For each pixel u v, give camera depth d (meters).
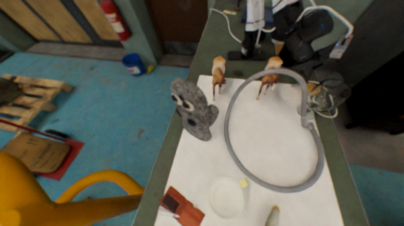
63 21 2.273
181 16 1.748
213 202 0.352
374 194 1.101
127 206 0.626
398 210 1.039
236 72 0.640
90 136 1.554
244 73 0.633
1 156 0.402
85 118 1.696
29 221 0.288
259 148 0.441
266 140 0.453
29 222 0.288
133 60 2.056
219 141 0.462
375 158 1.240
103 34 2.338
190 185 0.396
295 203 0.357
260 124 0.486
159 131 1.533
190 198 0.378
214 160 0.429
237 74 0.632
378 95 1.148
